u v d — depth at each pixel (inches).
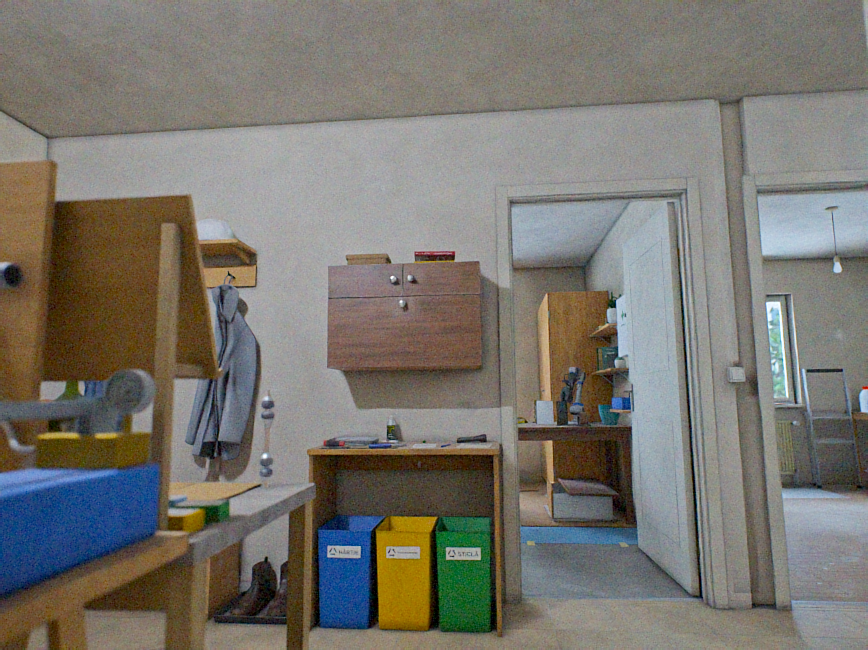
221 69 101.33
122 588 34.81
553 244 220.94
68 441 30.47
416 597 93.70
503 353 110.81
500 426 109.58
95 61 98.53
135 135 125.21
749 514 105.39
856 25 91.12
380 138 119.36
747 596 101.58
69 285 39.90
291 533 54.62
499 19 88.72
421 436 110.85
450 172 116.90
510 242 113.84
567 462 201.66
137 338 40.55
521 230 201.81
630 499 167.51
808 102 111.34
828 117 110.59
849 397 240.25
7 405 25.89
